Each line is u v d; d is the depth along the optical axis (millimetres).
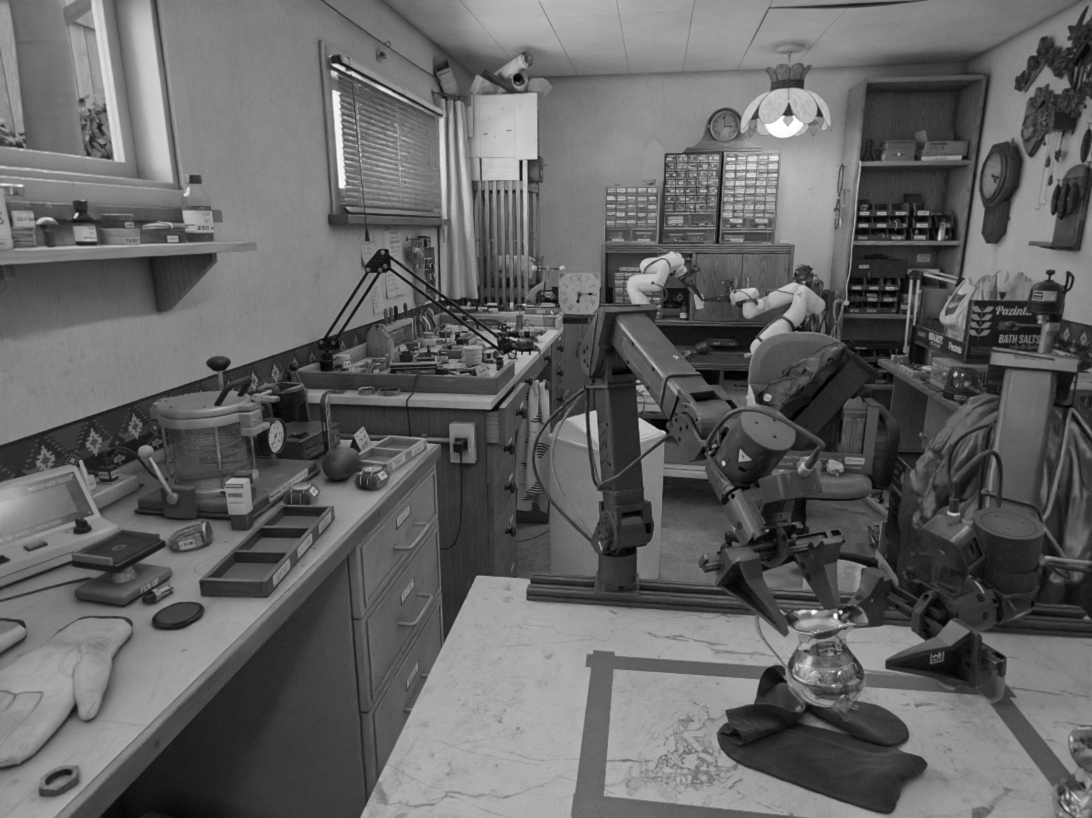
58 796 642
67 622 926
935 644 658
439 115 3306
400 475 1475
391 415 2039
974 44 3406
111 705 764
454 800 718
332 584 1249
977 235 3579
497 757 776
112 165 1526
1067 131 2820
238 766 1386
